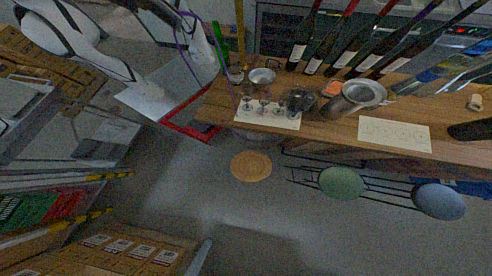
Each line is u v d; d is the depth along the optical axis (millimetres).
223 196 1331
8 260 856
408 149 477
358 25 1040
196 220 1260
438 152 473
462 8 883
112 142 1324
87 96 1693
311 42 1243
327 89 537
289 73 600
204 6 1393
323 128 507
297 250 1177
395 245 1185
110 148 1274
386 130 500
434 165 834
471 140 462
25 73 1245
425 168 887
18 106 679
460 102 543
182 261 1058
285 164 1435
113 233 1104
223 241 1203
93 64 422
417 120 516
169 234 1223
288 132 502
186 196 1332
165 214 1279
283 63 621
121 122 1399
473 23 894
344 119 519
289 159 1454
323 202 1307
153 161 1455
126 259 886
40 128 818
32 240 933
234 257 1163
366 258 1155
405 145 480
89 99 1727
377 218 1258
